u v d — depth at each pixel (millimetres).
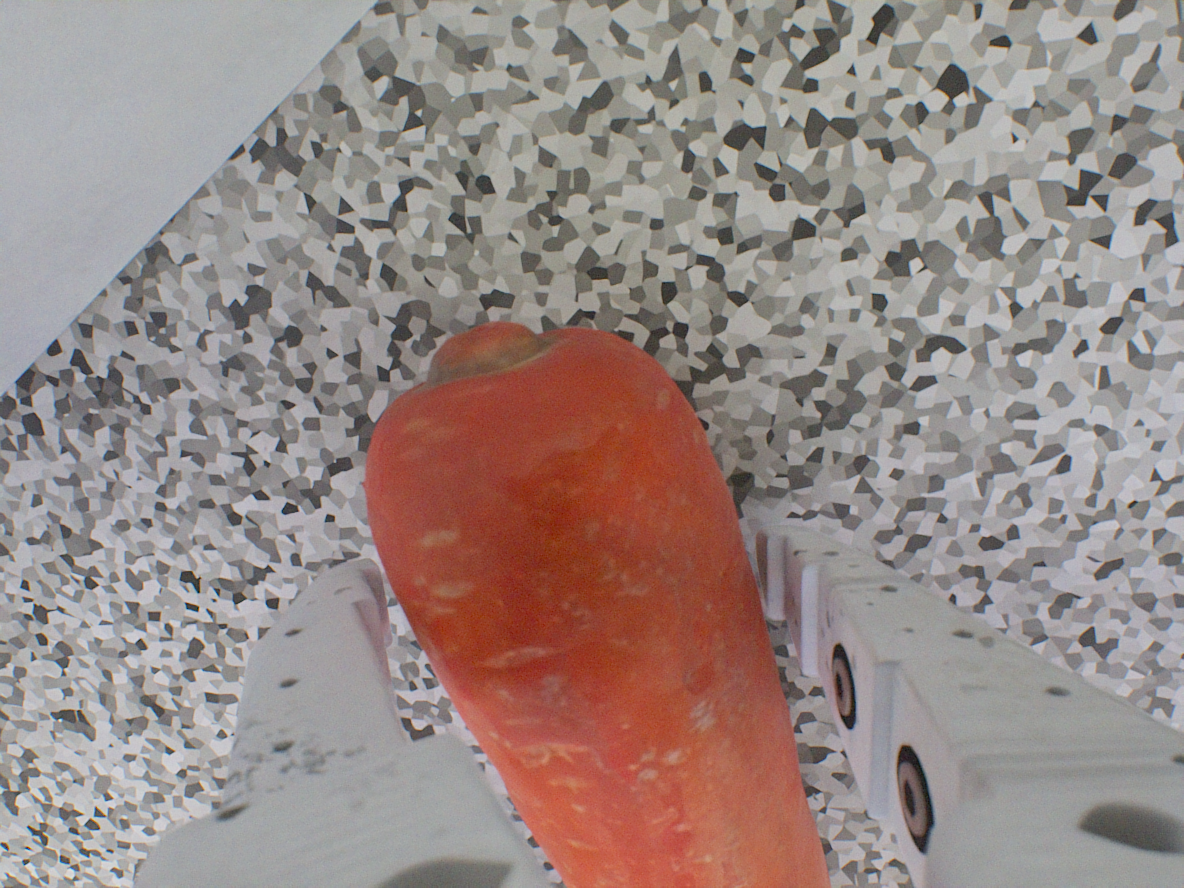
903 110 98
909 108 98
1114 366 104
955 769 59
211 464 123
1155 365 104
